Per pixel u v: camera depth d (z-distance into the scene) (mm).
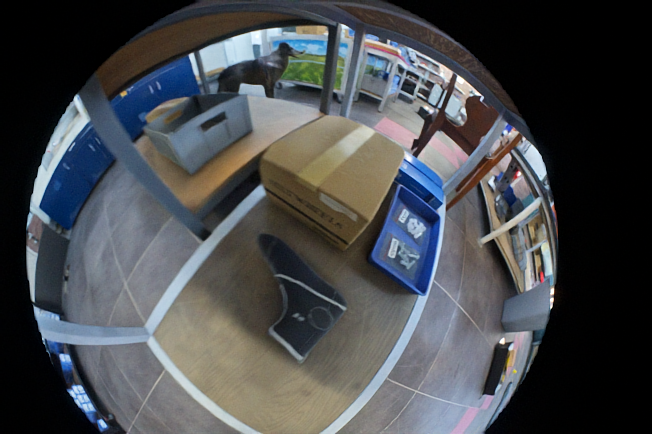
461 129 327
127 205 731
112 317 473
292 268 315
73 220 670
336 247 422
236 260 408
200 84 2017
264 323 355
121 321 475
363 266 404
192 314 356
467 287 545
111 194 801
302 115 565
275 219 450
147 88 682
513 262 398
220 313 360
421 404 347
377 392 414
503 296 478
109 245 625
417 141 813
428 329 494
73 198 566
